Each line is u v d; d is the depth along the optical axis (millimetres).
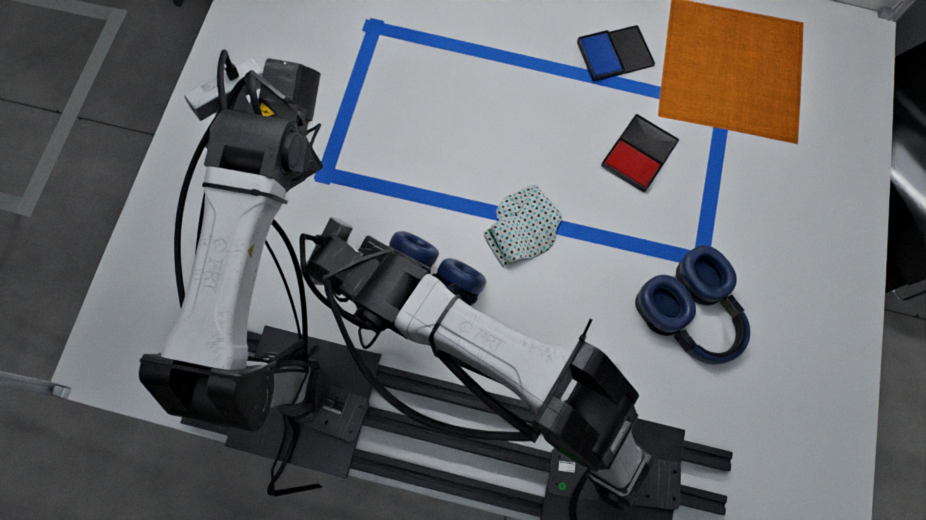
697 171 1197
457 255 1139
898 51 1912
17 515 1665
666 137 1212
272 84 661
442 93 1233
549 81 1245
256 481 1705
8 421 1734
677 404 1072
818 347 1105
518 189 1178
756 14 1302
